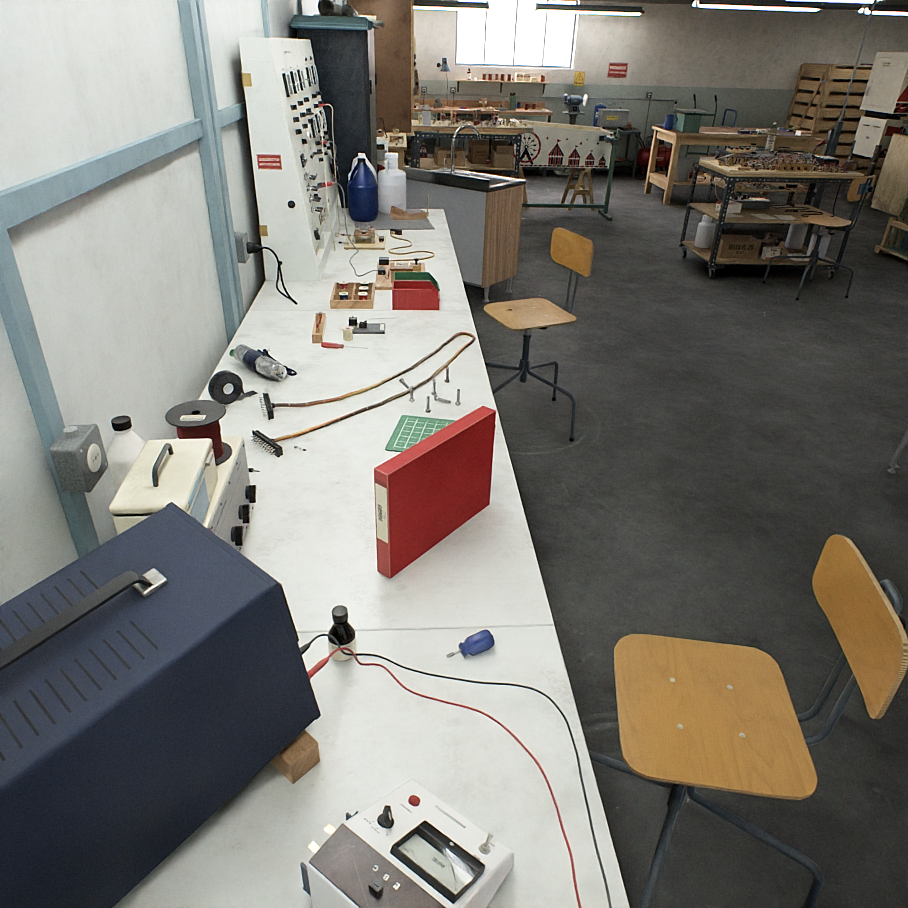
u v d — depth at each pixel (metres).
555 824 0.830
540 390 3.976
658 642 1.572
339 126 3.834
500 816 0.836
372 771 0.884
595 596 2.491
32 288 1.051
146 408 1.514
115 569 0.766
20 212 0.986
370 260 2.956
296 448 1.576
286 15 3.451
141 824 0.706
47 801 0.607
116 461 1.118
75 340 1.188
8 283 0.952
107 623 0.703
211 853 0.790
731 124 10.970
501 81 10.274
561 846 0.807
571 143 7.977
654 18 10.159
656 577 2.589
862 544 2.797
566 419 3.673
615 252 6.728
